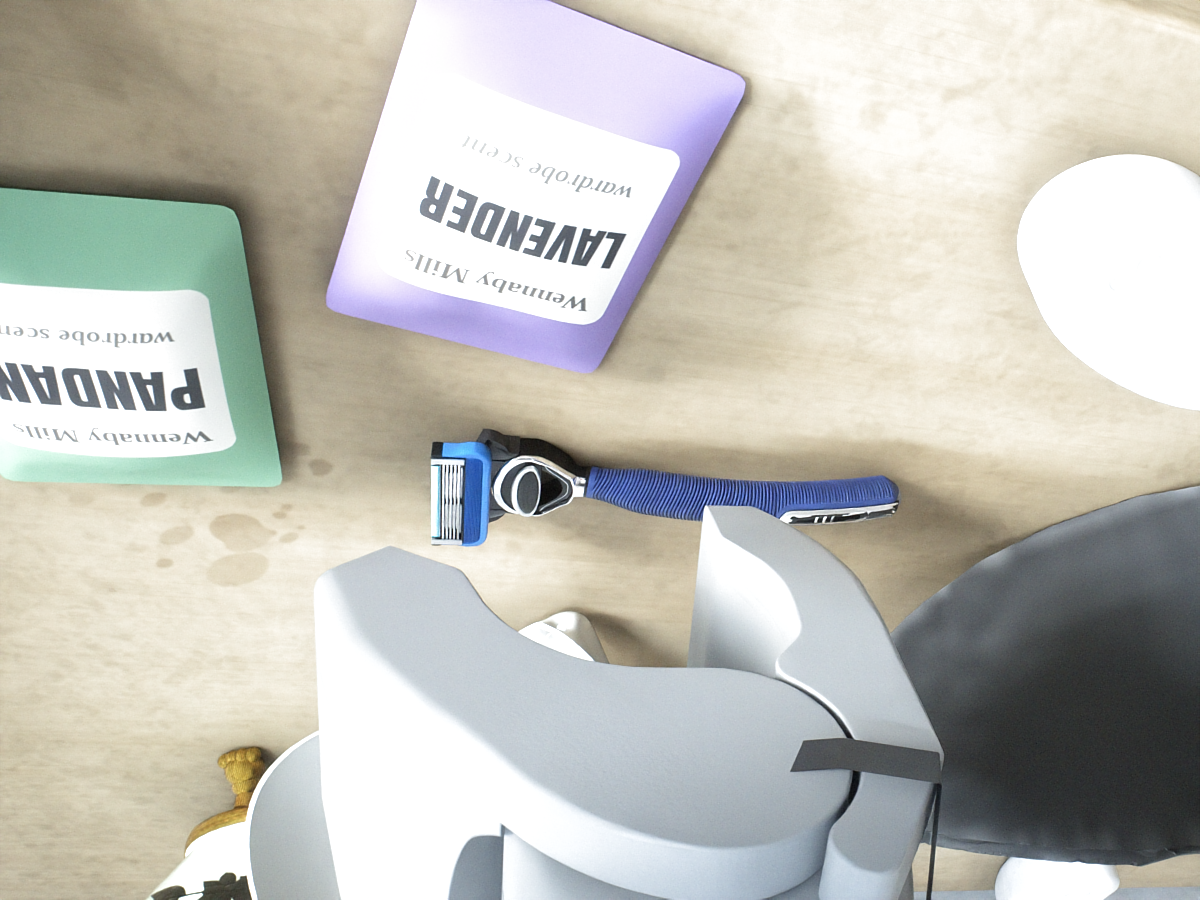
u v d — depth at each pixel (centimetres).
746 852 16.3
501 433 32.9
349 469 33.5
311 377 30.8
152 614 37.0
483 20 23.6
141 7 23.1
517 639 20.1
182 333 27.3
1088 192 27.2
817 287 31.1
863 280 31.2
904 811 17.4
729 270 30.2
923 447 36.6
